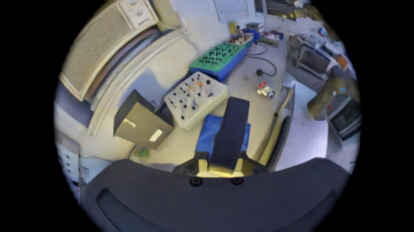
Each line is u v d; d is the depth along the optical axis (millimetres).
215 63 472
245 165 73
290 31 867
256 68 516
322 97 236
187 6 273
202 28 465
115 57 267
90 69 139
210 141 380
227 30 635
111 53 204
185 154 386
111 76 250
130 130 275
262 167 58
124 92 336
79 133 133
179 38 401
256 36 640
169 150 416
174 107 418
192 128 437
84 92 149
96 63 157
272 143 717
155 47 342
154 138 393
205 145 377
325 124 282
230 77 531
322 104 248
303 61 1190
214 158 72
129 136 282
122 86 306
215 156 72
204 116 431
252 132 351
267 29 1275
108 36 128
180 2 226
